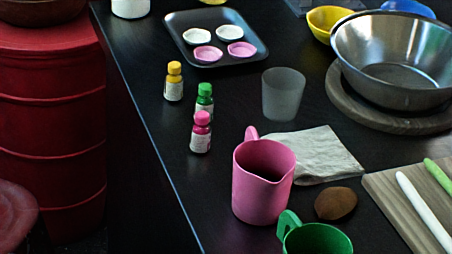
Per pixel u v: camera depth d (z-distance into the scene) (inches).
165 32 68.53
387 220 52.58
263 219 50.99
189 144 57.25
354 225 52.03
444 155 58.26
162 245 63.70
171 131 58.24
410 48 66.27
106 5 71.40
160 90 62.01
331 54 67.68
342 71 62.39
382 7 71.00
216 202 52.85
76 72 78.09
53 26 78.24
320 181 55.05
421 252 49.45
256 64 65.70
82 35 77.30
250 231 51.00
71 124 82.04
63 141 83.11
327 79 63.47
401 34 66.19
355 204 52.77
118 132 73.14
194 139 55.83
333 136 58.58
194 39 67.36
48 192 87.40
